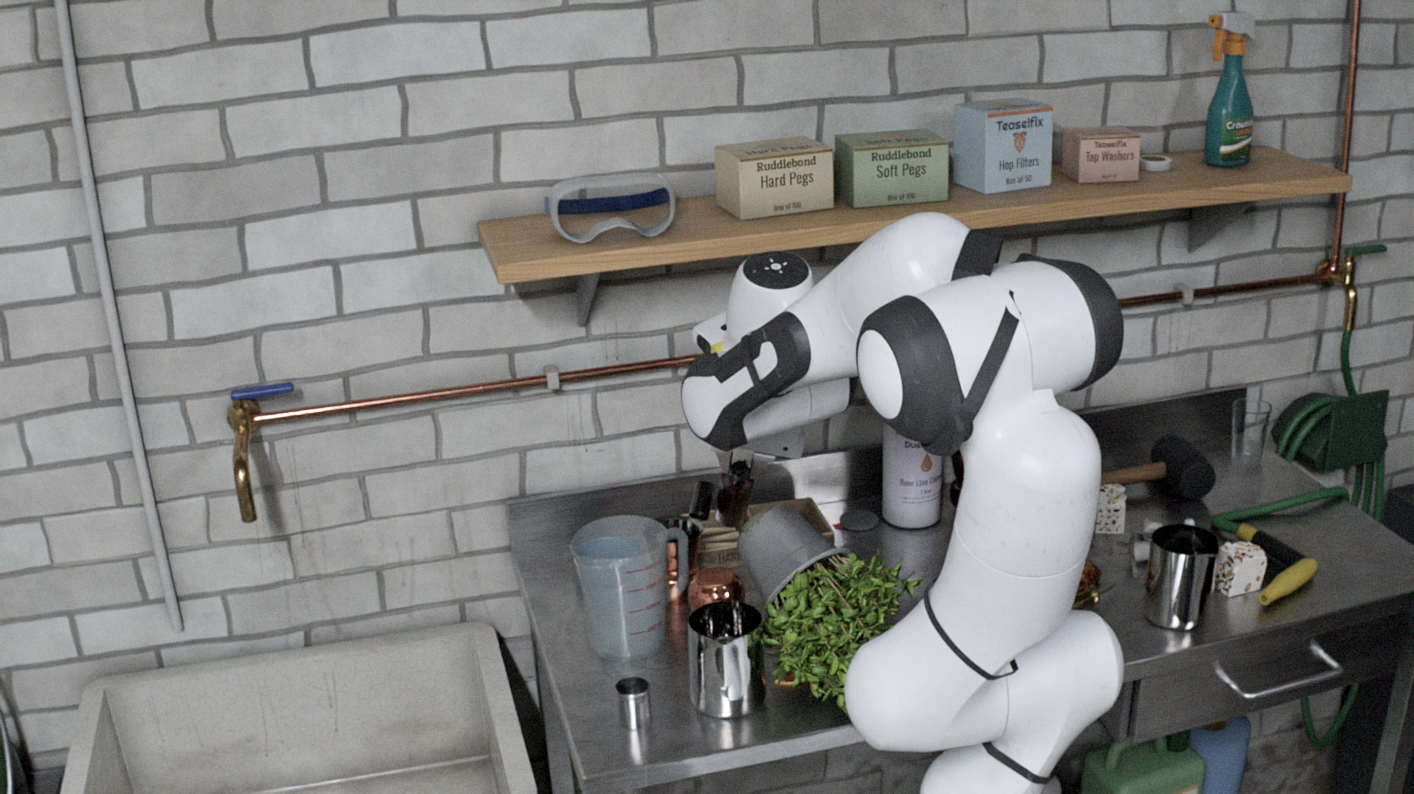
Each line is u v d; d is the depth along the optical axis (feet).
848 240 5.710
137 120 5.481
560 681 5.551
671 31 5.942
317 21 5.540
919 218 3.690
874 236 3.815
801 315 4.072
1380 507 7.605
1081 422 3.425
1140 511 6.671
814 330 4.038
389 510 6.387
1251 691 5.837
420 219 5.949
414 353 6.154
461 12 5.682
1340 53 6.855
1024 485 3.342
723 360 4.417
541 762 7.096
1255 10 6.637
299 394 6.080
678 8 5.914
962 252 3.591
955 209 5.848
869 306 3.777
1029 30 6.366
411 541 6.470
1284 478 6.914
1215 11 6.581
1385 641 5.977
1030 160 6.099
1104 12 6.431
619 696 5.190
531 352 6.297
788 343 4.075
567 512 6.576
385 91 5.716
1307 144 6.995
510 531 6.535
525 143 5.952
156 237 5.671
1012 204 5.896
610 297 6.303
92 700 6.060
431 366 6.196
